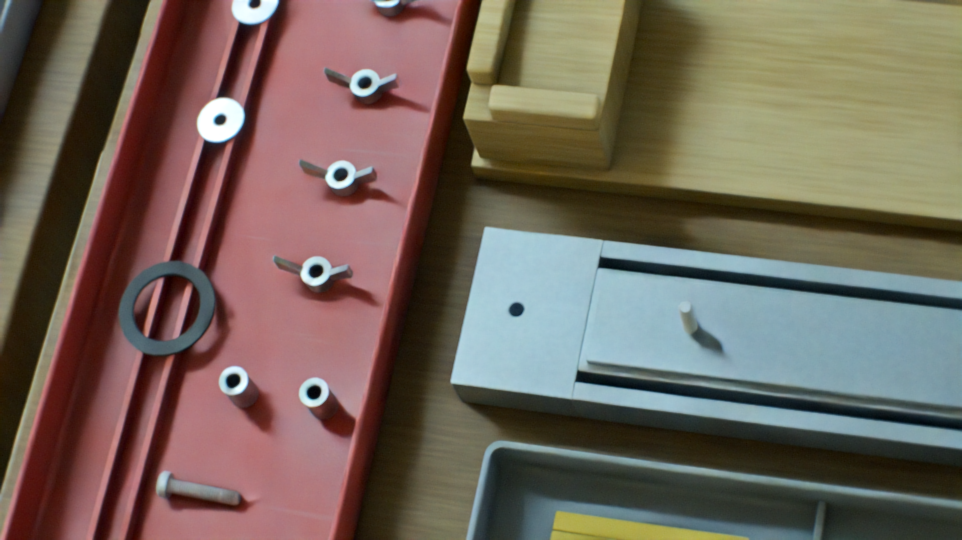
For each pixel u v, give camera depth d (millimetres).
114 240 806
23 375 827
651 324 723
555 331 734
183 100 832
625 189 771
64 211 848
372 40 826
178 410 771
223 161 807
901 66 763
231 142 810
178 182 815
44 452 763
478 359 735
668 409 712
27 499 752
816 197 747
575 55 753
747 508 709
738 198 757
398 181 794
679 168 763
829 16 779
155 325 785
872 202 741
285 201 801
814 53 773
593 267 742
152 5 862
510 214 783
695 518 711
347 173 798
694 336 718
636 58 788
